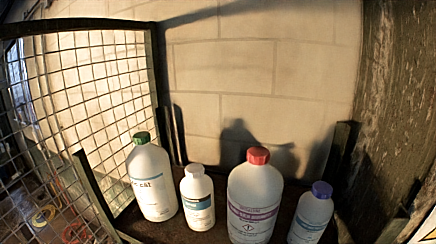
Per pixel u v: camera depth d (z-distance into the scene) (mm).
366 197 515
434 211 147
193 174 446
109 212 503
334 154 589
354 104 545
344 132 547
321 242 444
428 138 249
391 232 192
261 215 382
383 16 387
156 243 467
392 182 378
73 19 322
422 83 268
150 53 655
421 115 278
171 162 846
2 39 169
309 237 389
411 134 317
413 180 285
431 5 172
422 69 261
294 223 421
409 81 323
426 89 254
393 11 337
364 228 470
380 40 427
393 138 404
